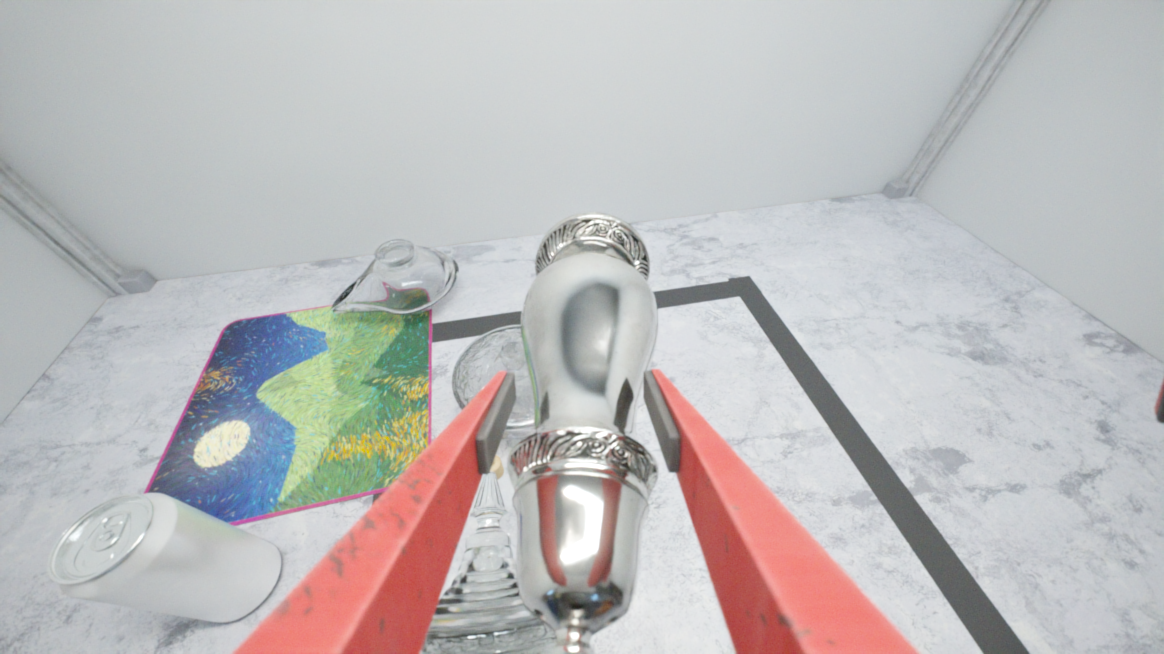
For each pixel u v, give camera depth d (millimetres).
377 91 539
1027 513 417
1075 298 622
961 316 607
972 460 456
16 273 533
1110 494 430
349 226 672
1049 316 606
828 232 755
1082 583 376
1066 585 375
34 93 473
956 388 521
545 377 101
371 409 504
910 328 592
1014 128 663
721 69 606
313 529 412
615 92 600
